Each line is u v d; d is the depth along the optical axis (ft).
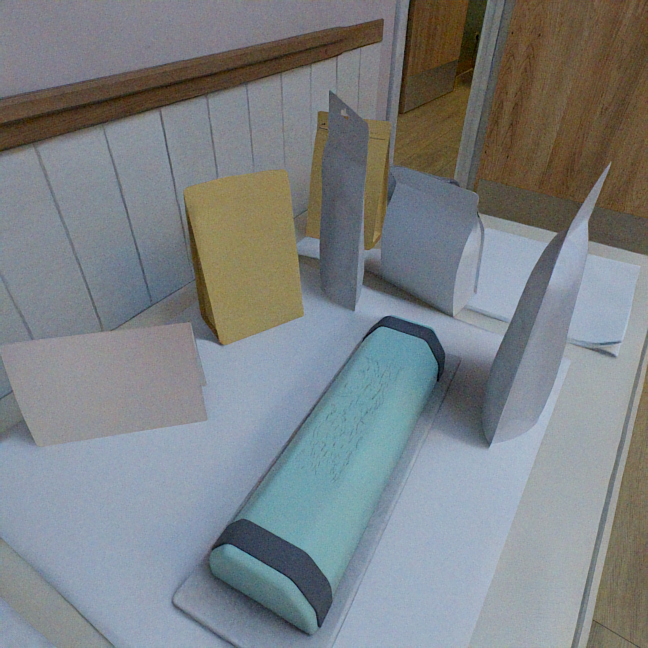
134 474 1.624
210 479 1.609
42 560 1.404
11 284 2.001
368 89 3.759
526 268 2.617
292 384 1.952
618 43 5.419
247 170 2.937
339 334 2.201
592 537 1.492
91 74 1.981
